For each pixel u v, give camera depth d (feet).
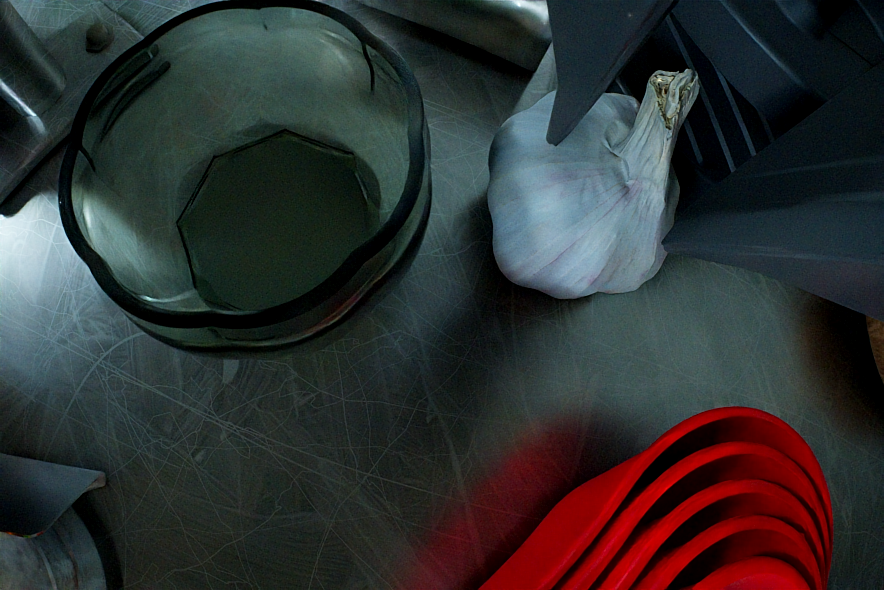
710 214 0.286
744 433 0.324
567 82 0.225
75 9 0.446
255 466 0.367
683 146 0.480
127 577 0.320
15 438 0.329
